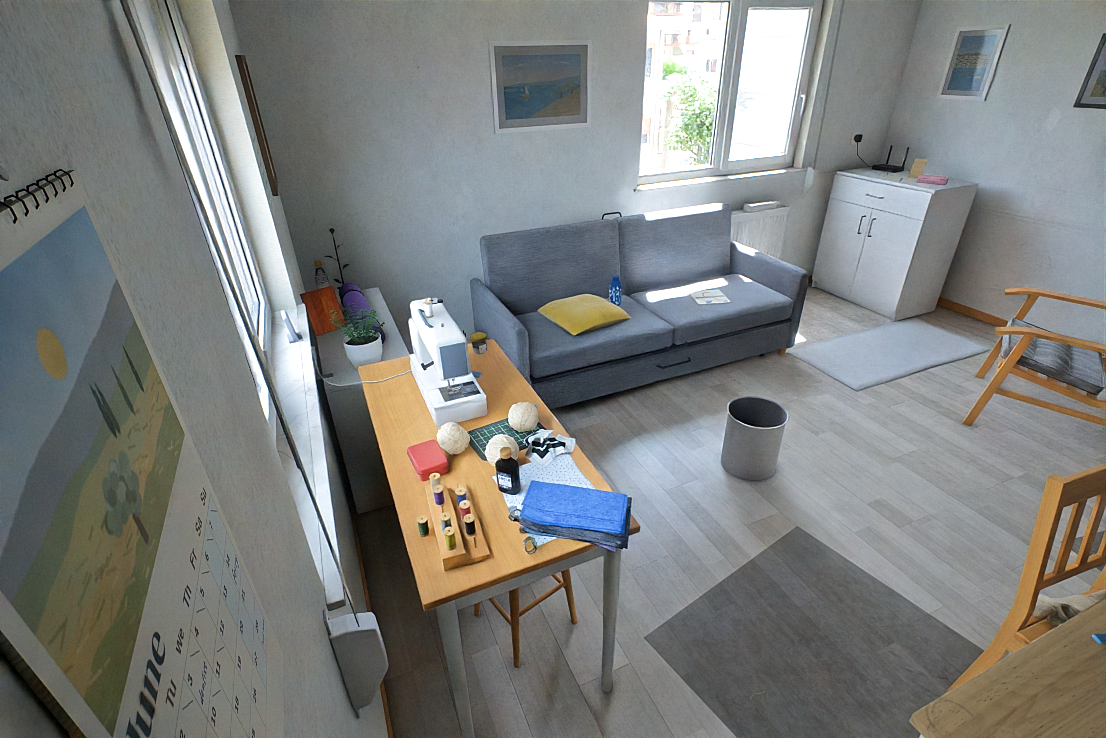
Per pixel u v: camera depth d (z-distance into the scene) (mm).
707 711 1744
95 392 273
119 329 322
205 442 460
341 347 2509
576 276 3511
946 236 3977
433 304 1946
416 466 1577
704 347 3358
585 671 1862
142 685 252
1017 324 3116
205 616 351
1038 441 2893
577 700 1780
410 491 1552
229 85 1718
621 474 2723
